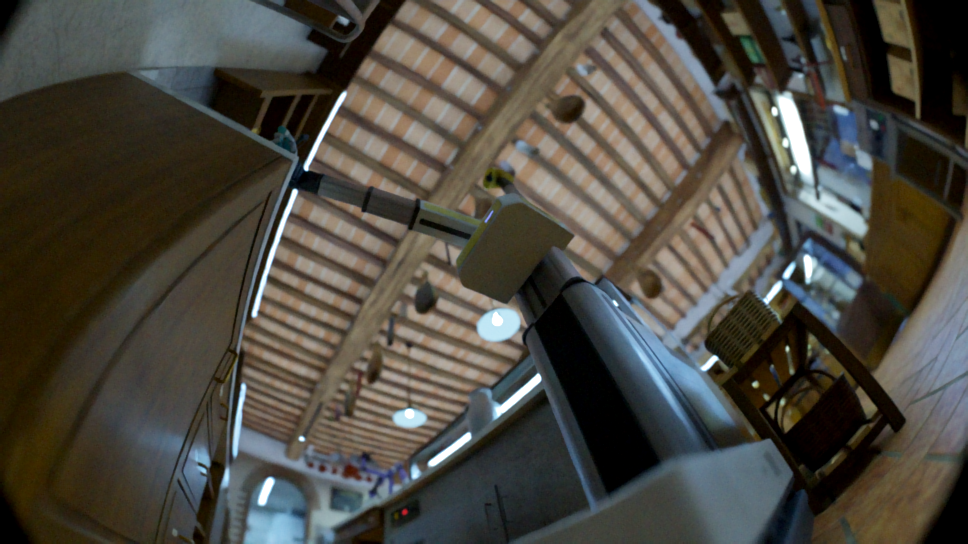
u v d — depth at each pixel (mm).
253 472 3983
